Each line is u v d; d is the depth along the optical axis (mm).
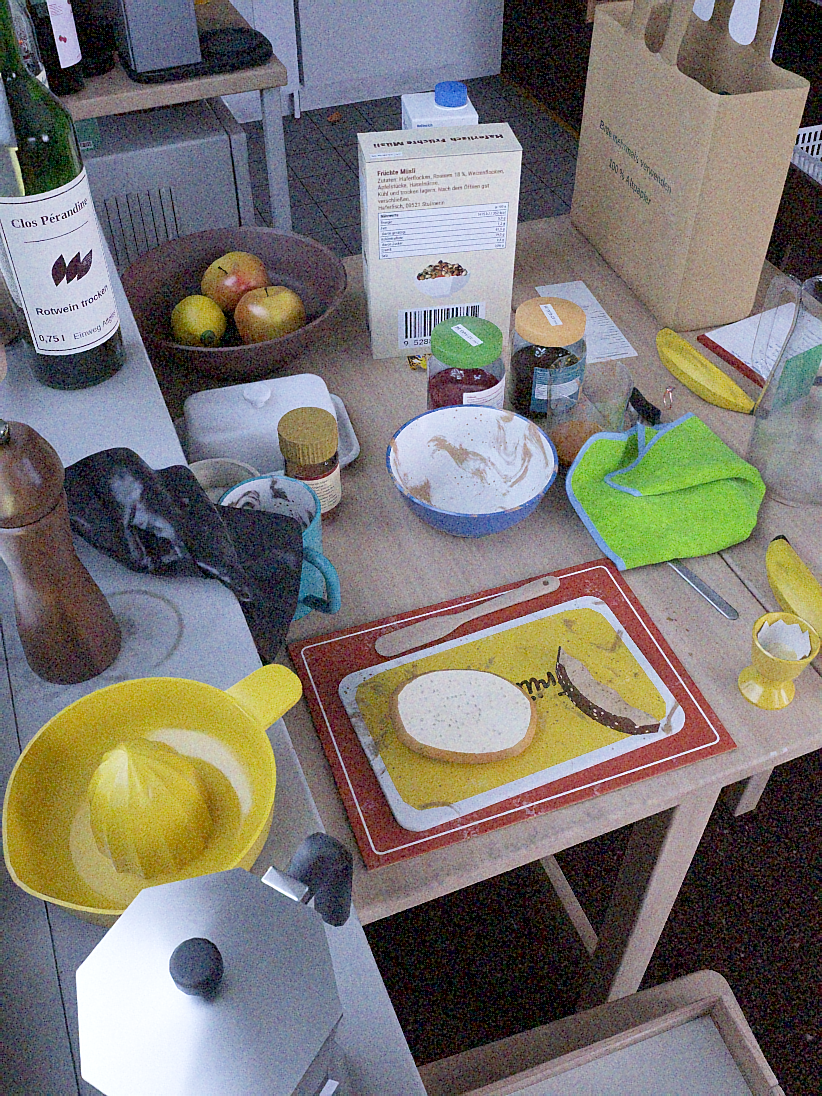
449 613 849
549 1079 856
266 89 1409
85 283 721
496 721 741
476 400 945
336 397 1035
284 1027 311
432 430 945
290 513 855
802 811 1545
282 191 1522
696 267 1082
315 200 2921
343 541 914
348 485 966
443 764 741
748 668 805
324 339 1135
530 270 1237
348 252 2713
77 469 600
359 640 830
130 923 337
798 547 907
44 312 722
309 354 1115
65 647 561
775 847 1504
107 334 760
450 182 976
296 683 530
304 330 1006
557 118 3313
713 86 1125
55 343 741
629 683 790
